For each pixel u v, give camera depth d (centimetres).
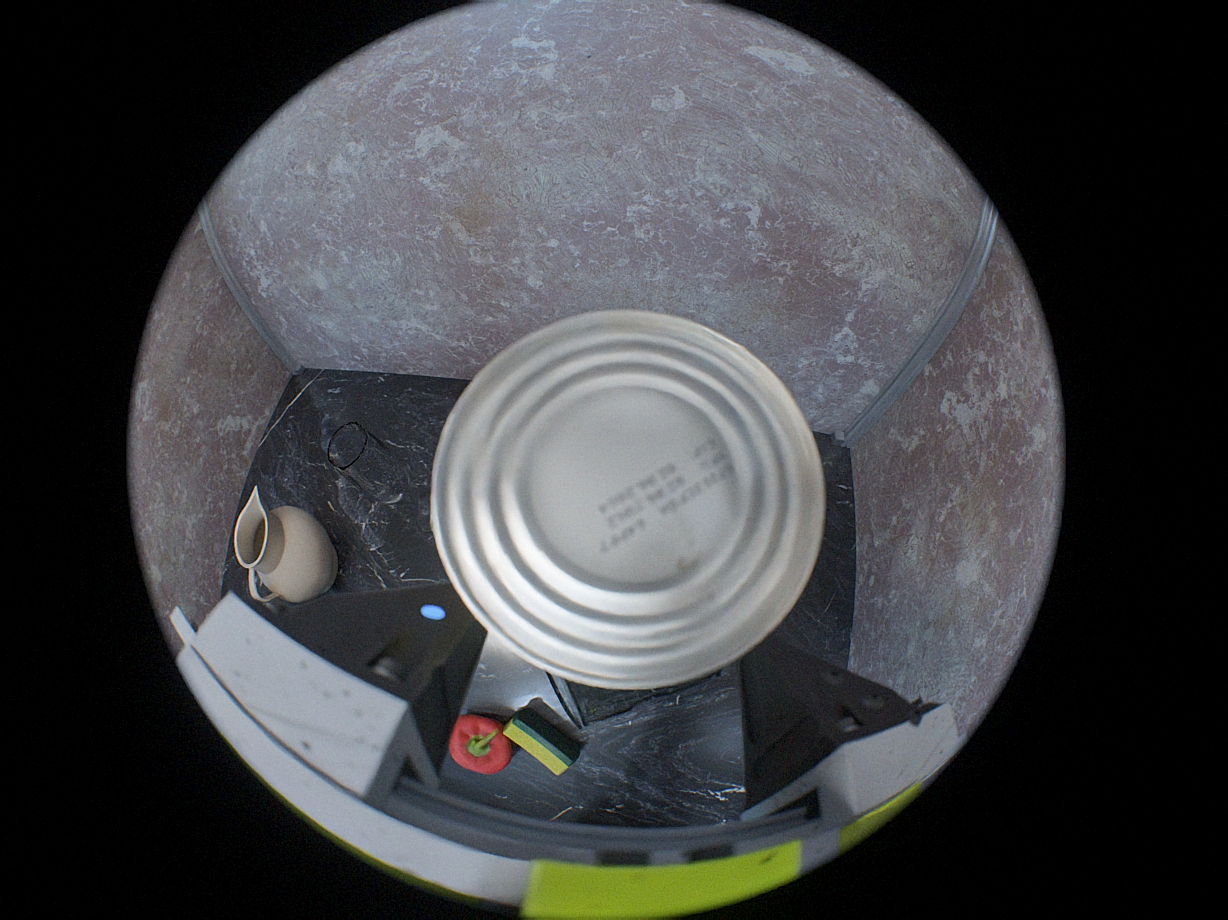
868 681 6.5
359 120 20.0
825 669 7.5
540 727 36.3
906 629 30.2
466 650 7.2
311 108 14.5
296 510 42.4
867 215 23.4
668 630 6.1
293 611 5.1
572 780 36.0
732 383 8.0
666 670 5.9
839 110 14.5
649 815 32.8
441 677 5.9
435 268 40.9
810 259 30.7
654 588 6.4
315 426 60.2
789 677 7.1
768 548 6.6
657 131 23.0
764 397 7.8
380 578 48.2
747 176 25.0
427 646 6.2
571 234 34.9
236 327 45.6
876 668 33.2
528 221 33.9
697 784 34.8
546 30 13.3
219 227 25.9
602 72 18.1
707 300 39.4
